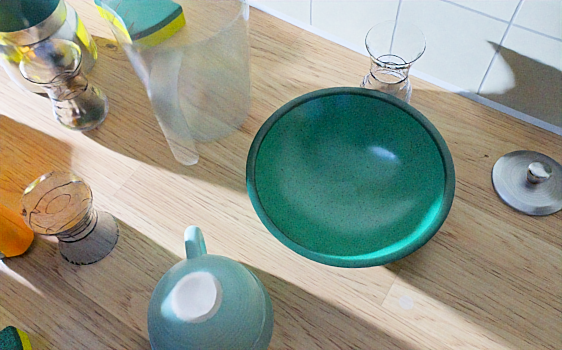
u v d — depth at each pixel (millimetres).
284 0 583
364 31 548
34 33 503
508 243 451
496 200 472
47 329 432
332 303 431
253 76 562
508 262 442
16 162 518
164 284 382
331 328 420
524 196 465
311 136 490
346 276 442
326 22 571
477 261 444
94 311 437
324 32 584
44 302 444
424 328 417
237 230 469
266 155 462
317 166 488
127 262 458
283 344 416
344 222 459
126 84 564
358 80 552
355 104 485
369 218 459
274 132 470
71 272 456
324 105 486
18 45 509
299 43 584
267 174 458
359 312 426
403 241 414
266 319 403
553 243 450
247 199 485
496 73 494
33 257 465
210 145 518
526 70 473
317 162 489
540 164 459
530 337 411
